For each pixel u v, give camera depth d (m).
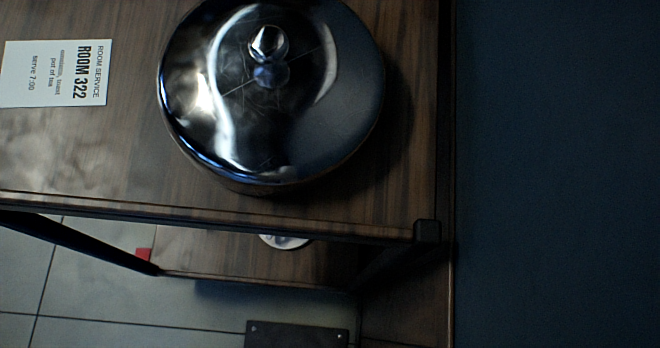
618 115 0.235
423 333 0.556
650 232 0.205
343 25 0.443
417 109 0.487
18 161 0.450
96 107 0.470
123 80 0.480
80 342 1.191
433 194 0.461
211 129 0.407
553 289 0.281
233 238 1.108
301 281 1.086
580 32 0.279
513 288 0.335
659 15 0.213
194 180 0.453
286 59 0.420
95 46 0.489
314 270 1.095
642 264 0.208
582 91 0.270
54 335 1.193
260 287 1.253
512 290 0.336
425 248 0.451
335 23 0.441
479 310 0.395
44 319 1.203
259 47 0.387
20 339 1.186
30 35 0.490
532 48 0.342
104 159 0.455
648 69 0.217
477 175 0.433
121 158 0.456
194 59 0.421
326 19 0.440
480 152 0.431
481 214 0.413
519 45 0.366
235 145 0.404
